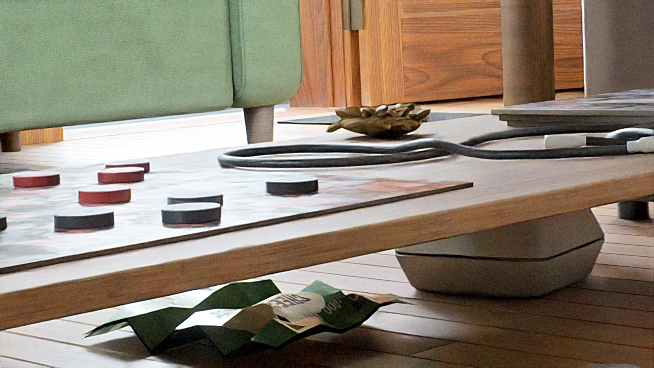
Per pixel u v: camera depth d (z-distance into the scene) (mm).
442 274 1344
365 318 1167
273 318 1180
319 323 1124
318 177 1008
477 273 1324
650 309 1251
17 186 1031
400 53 4009
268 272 747
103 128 3638
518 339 1161
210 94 2476
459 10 4129
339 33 4014
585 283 1380
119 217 846
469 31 4141
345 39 4008
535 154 1082
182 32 2428
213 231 783
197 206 820
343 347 1160
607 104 1370
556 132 1280
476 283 1330
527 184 942
